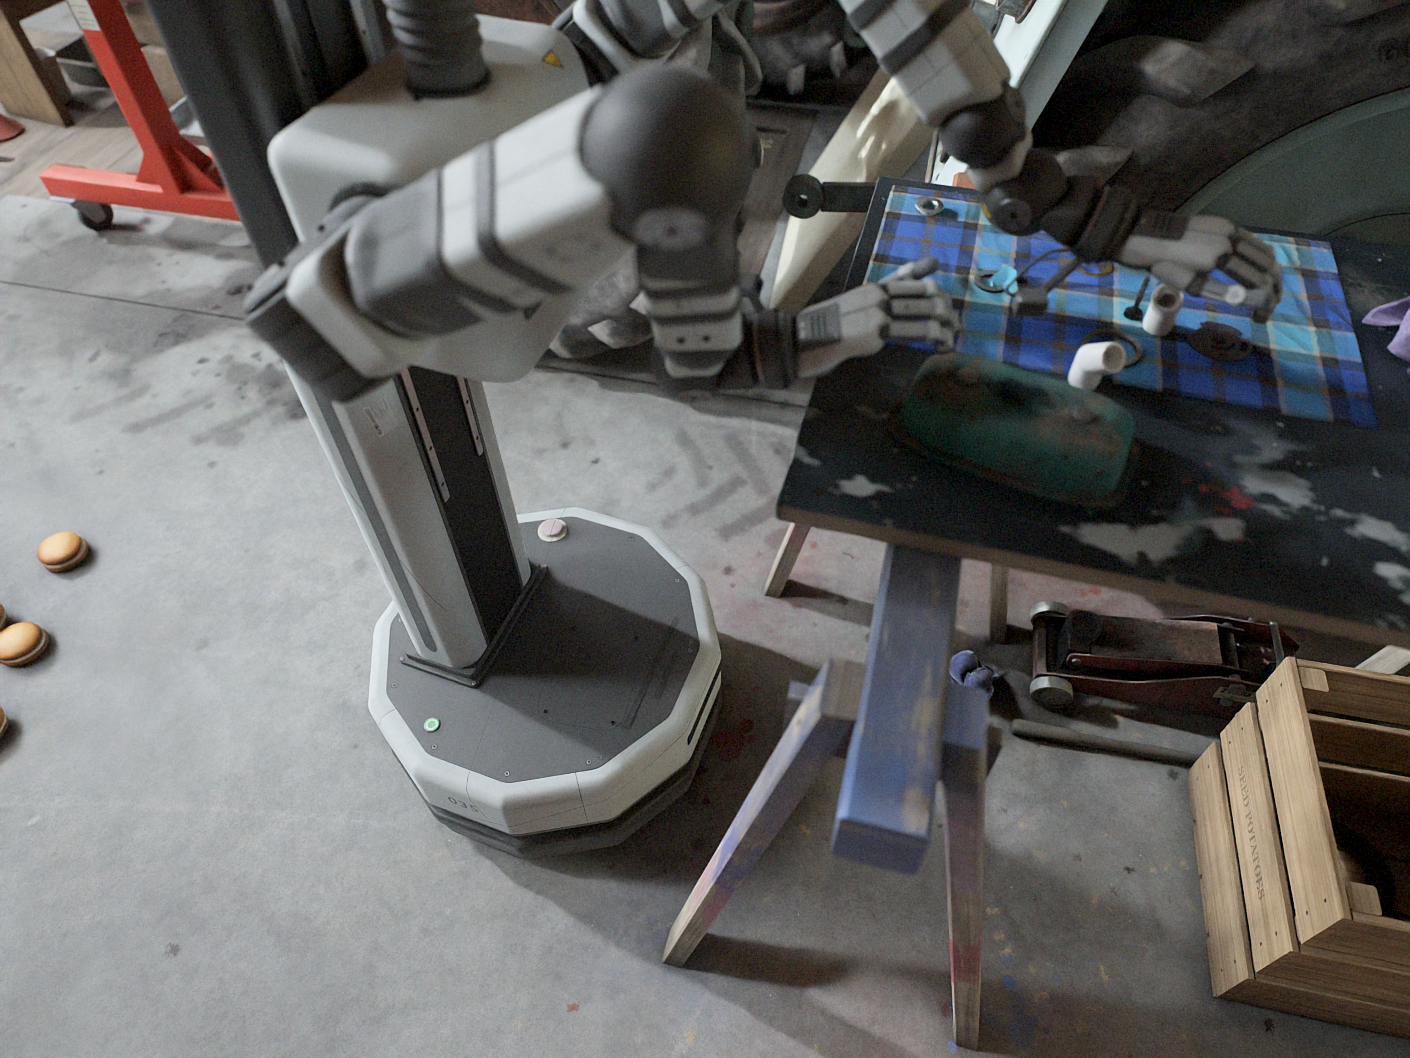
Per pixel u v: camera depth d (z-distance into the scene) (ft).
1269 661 4.964
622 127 1.495
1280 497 2.531
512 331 2.601
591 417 6.695
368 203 2.173
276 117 2.407
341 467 3.378
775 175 8.836
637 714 4.245
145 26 8.826
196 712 5.183
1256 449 2.650
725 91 1.555
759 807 2.733
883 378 2.866
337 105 2.343
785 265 7.499
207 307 7.600
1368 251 3.274
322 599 5.677
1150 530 2.461
